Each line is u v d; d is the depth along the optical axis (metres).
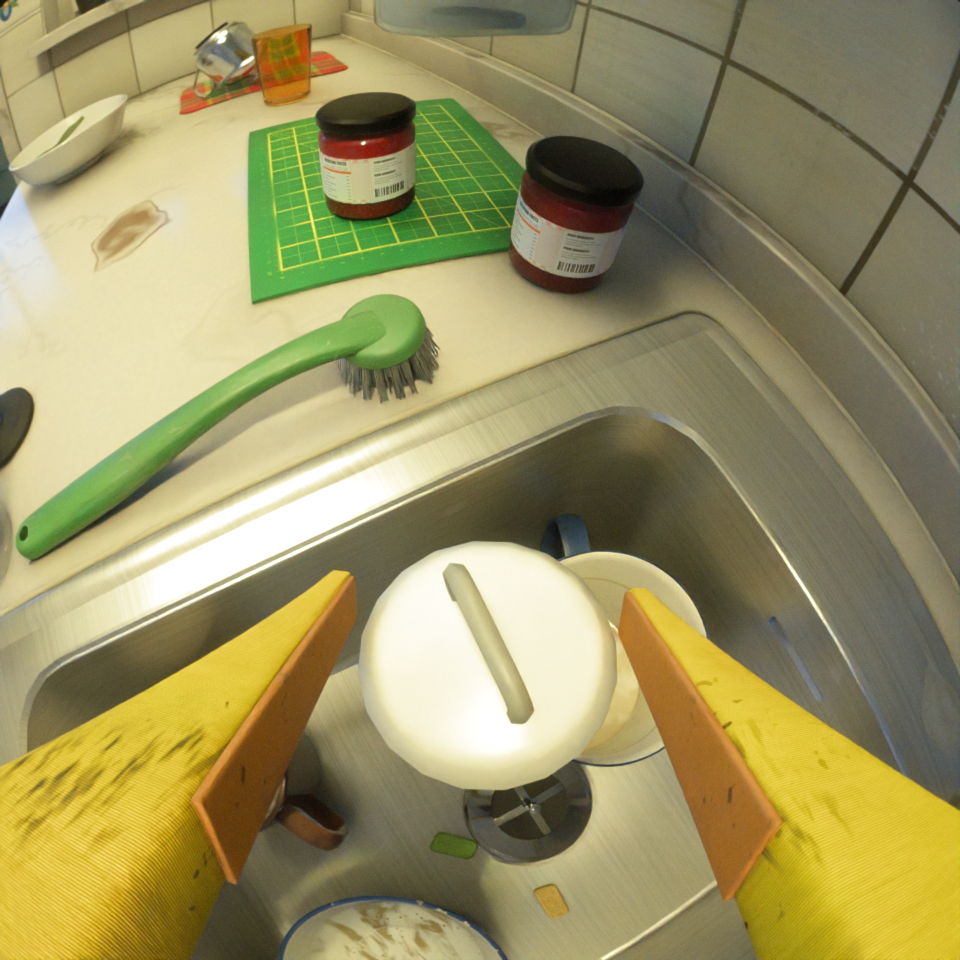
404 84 0.482
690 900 0.271
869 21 0.121
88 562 0.194
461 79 0.466
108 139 0.382
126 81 0.508
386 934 0.246
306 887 0.264
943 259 0.178
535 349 0.274
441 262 0.304
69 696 0.183
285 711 0.057
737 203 0.295
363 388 0.242
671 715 0.064
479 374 0.262
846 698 0.205
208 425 0.206
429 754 0.080
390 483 0.226
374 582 0.272
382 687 0.085
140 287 0.285
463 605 0.074
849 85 0.168
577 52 0.335
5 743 0.141
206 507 0.215
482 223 0.323
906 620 0.209
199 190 0.348
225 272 0.293
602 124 0.344
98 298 0.280
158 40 0.477
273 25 0.581
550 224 0.252
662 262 0.327
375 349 0.222
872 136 0.177
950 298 0.185
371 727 0.329
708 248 0.324
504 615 0.090
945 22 0.073
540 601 0.091
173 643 0.210
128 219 0.329
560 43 0.343
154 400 0.241
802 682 0.234
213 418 0.205
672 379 0.269
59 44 0.340
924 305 0.205
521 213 0.264
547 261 0.275
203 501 0.217
